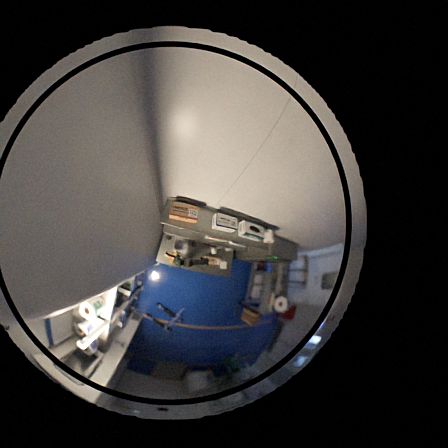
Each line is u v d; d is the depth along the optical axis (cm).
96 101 8.2
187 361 110.1
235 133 23.7
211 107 18.3
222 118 20.6
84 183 16.3
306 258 77.0
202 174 49.2
